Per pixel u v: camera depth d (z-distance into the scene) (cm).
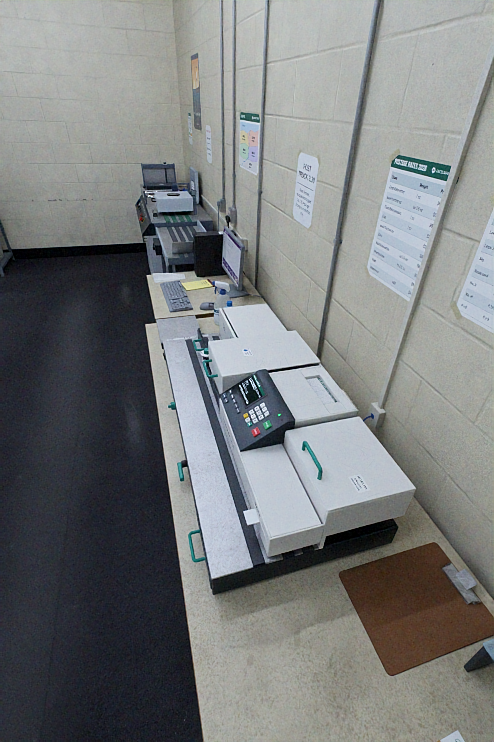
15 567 173.2
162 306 228.8
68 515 194.6
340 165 139.6
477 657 80.5
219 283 197.7
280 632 89.3
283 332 149.9
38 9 379.3
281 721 77.0
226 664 84.1
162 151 472.9
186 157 461.9
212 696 79.8
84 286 431.5
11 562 175.0
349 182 135.6
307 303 184.5
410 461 125.0
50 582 168.1
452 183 92.1
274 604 94.1
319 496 90.6
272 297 232.8
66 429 244.7
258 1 190.3
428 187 100.9
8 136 425.4
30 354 314.9
